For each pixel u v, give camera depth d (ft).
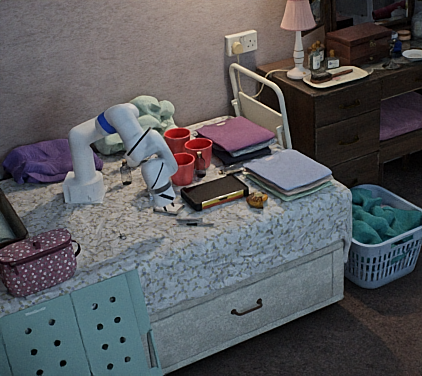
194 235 8.906
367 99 11.223
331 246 9.924
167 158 8.759
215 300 9.309
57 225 9.320
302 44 12.184
